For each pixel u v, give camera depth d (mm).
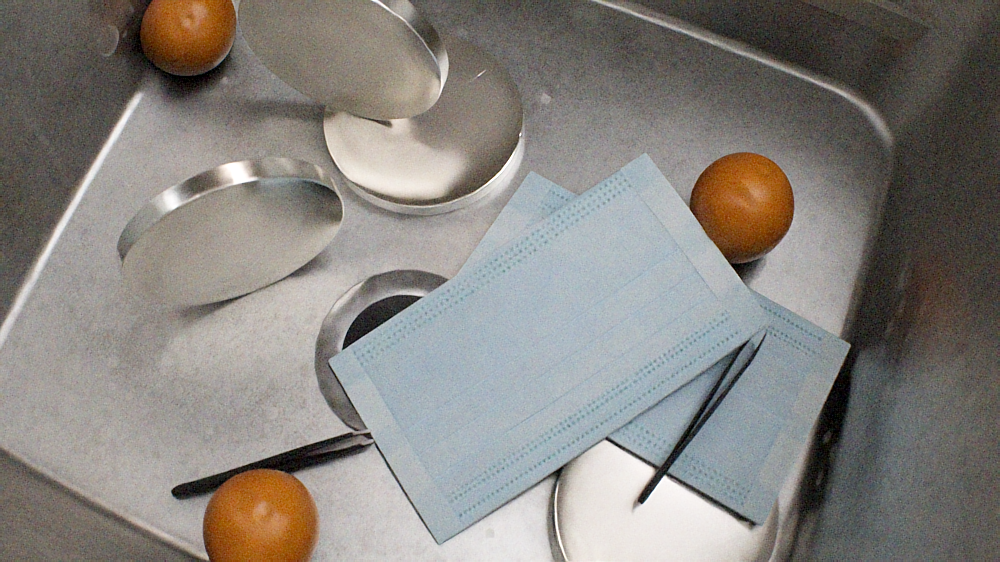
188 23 431
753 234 398
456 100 456
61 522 320
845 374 414
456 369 407
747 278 436
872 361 386
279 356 421
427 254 439
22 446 404
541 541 394
